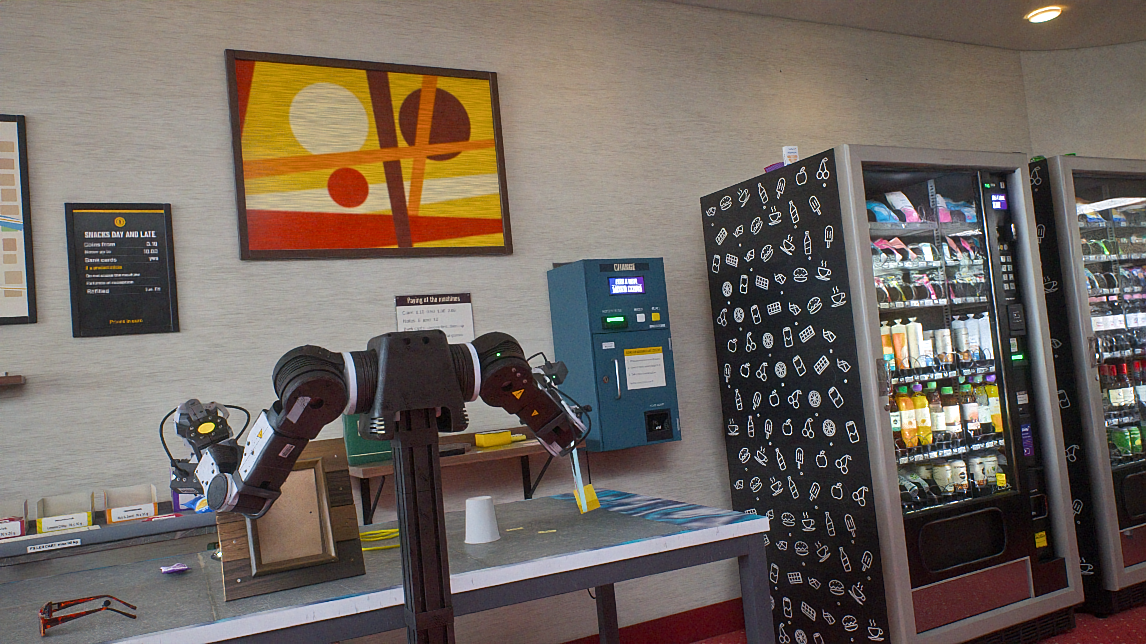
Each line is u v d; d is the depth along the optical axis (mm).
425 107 3307
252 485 1343
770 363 3305
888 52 4549
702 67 3966
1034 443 3310
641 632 3524
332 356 1351
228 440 1445
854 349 2932
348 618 1529
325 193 3099
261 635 1468
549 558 1689
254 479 1337
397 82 3264
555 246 3524
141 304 2797
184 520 2269
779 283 3237
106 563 2689
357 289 3132
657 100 3831
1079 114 5099
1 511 2464
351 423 2941
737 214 3427
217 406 1526
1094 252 3963
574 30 3666
